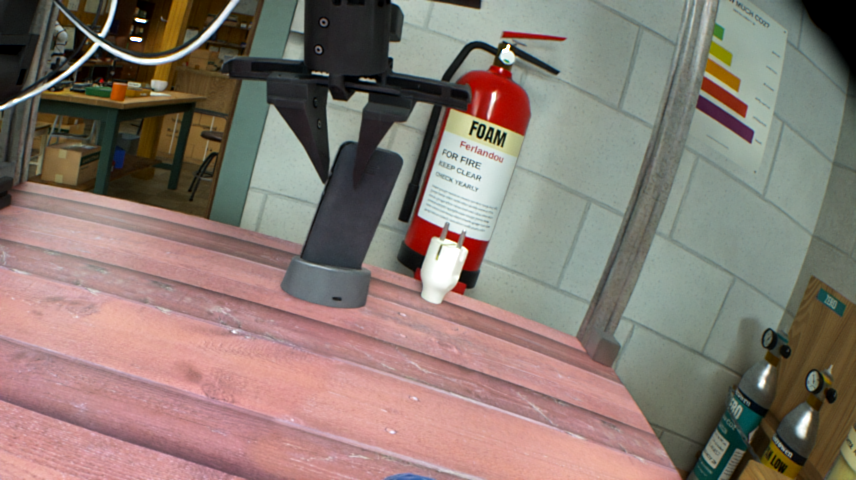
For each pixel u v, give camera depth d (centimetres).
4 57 39.6
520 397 44.1
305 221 117.1
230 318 42.7
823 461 79.9
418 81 35.6
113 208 59.3
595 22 85.3
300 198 115.0
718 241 100.4
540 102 96.6
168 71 399.5
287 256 57.8
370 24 32.3
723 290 105.1
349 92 37.8
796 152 84.3
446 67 97.1
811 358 88.9
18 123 56.5
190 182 466.5
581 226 106.8
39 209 54.7
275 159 111.9
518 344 54.2
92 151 322.1
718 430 103.5
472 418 39.1
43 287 40.1
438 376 43.2
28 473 24.8
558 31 88.4
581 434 41.7
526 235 110.2
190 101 373.4
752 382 94.7
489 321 57.4
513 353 51.7
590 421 44.1
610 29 85.2
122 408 30.6
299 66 38.0
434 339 49.1
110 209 58.8
